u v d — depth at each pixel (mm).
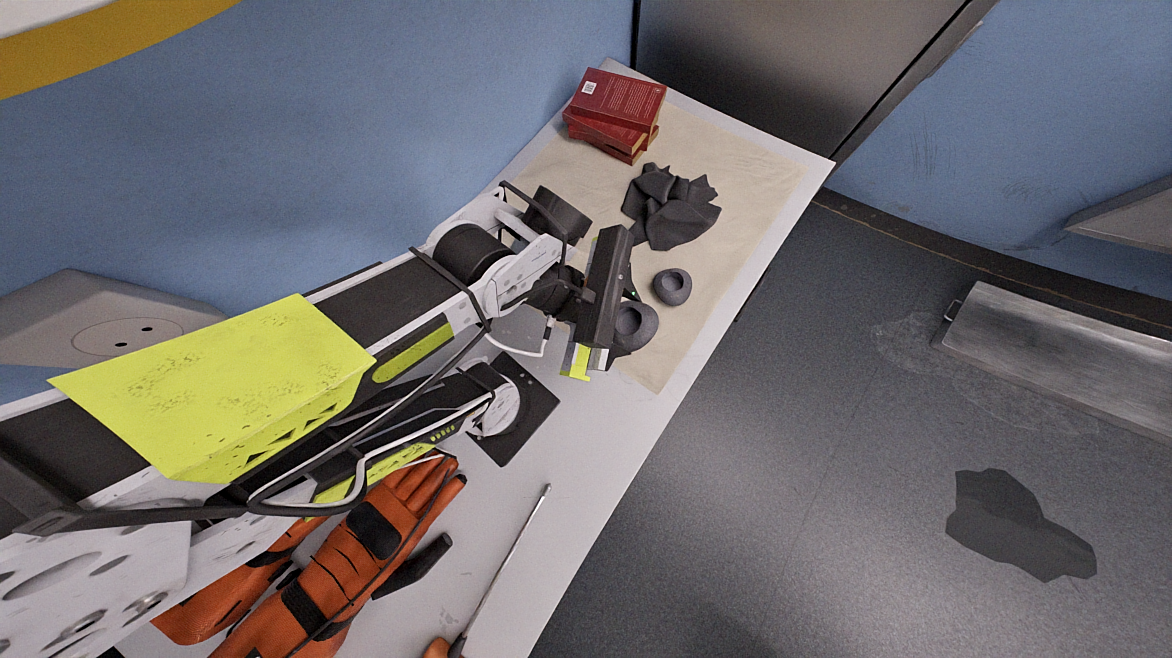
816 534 1237
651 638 1156
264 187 414
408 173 537
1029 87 1097
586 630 1167
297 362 175
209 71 350
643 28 783
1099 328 1431
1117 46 1007
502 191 280
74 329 355
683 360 560
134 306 368
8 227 333
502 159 686
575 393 547
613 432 526
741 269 609
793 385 1403
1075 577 1213
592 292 290
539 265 268
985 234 1424
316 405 171
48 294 350
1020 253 1427
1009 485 1284
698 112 731
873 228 1625
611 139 647
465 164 617
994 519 1253
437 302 216
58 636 162
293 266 482
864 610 1175
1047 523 1252
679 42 759
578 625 1171
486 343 579
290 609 427
